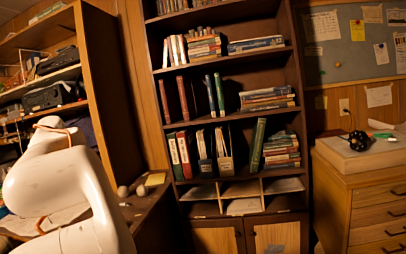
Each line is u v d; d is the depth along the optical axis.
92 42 1.103
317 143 0.993
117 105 1.309
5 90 1.272
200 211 1.264
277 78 1.270
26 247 0.175
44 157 0.239
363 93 1.206
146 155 1.551
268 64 1.263
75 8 1.014
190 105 1.214
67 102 1.223
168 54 1.137
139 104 1.483
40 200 0.215
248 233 1.161
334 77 1.213
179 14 1.014
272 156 1.117
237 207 1.235
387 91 1.170
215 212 1.226
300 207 1.102
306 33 1.193
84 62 1.065
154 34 1.174
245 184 1.285
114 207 0.237
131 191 1.206
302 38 1.204
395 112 1.184
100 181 0.245
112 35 1.316
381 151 0.689
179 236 1.283
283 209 1.121
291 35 0.943
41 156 0.242
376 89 1.183
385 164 0.674
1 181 1.463
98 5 1.394
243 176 1.122
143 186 1.107
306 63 1.230
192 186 1.381
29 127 1.701
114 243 0.204
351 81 1.190
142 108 1.485
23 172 0.213
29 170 0.217
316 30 1.178
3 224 0.873
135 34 1.390
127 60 1.436
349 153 0.746
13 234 0.794
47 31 1.233
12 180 0.204
